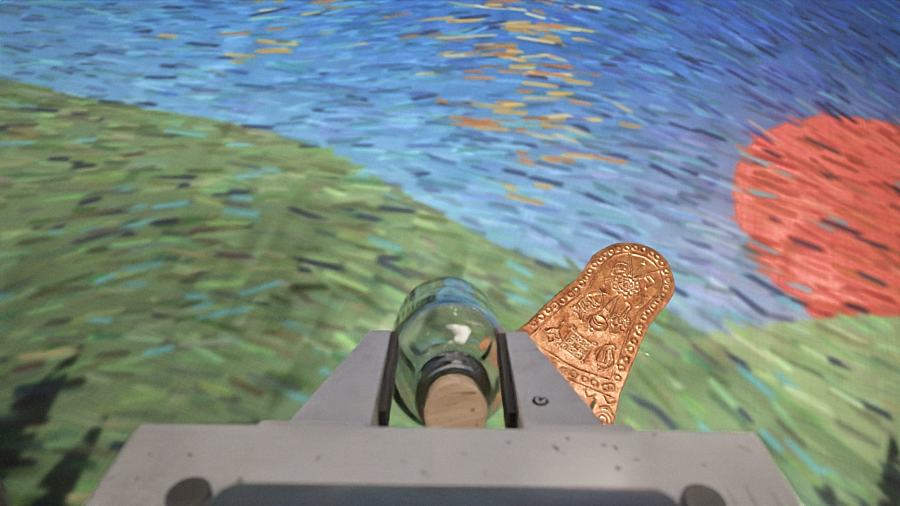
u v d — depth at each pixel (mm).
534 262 334
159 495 82
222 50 430
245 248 332
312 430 93
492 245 339
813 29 469
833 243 348
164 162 367
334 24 452
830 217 360
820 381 298
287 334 303
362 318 310
